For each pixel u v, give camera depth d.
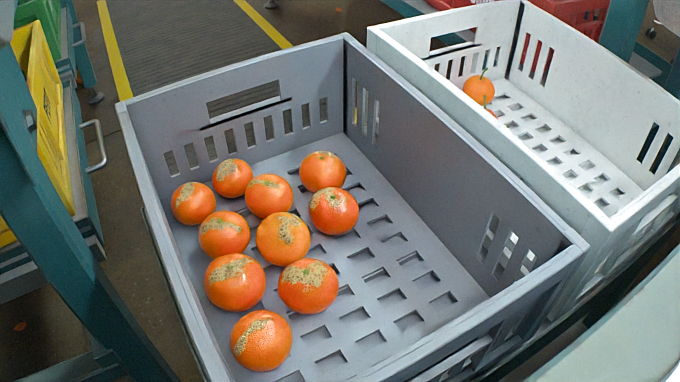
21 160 0.290
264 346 0.406
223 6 2.027
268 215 0.543
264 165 0.637
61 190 0.559
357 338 0.464
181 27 1.887
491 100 0.722
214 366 0.283
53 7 1.029
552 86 0.707
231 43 1.767
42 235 0.378
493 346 0.422
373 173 0.628
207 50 1.733
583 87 0.649
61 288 0.429
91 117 1.464
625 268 0.500
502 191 0.414
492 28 0.702
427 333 0.467
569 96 0.682
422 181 0.538
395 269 0.522
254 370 0.414
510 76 0.785
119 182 1.245
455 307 0.488
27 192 0.343
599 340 0.156
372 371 0.284
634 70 0.556
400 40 0.626
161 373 0.624
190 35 1.830
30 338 0.896
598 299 0.516
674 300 0.166
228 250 0.499
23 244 0.372
